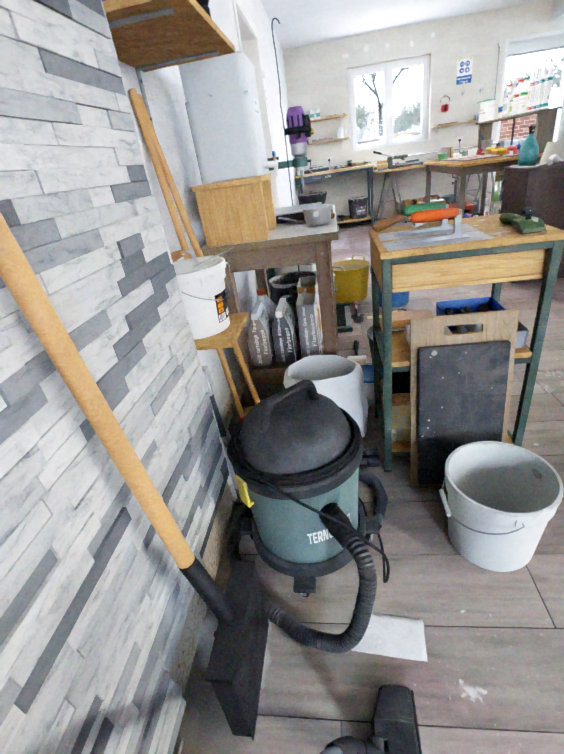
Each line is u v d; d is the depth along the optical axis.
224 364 1.507
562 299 2.569
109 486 0.662
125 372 0.729
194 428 1.035
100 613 0.610
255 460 0.917
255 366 1.850
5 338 0.474
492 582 1.021
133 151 0.817
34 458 0.502
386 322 1.136
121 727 0.639
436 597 1.009
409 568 1.090
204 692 0.891
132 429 0.748
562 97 5.372
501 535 0.958
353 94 5.748
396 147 5.978
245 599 0.800
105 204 0.711
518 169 2.698
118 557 0.667
